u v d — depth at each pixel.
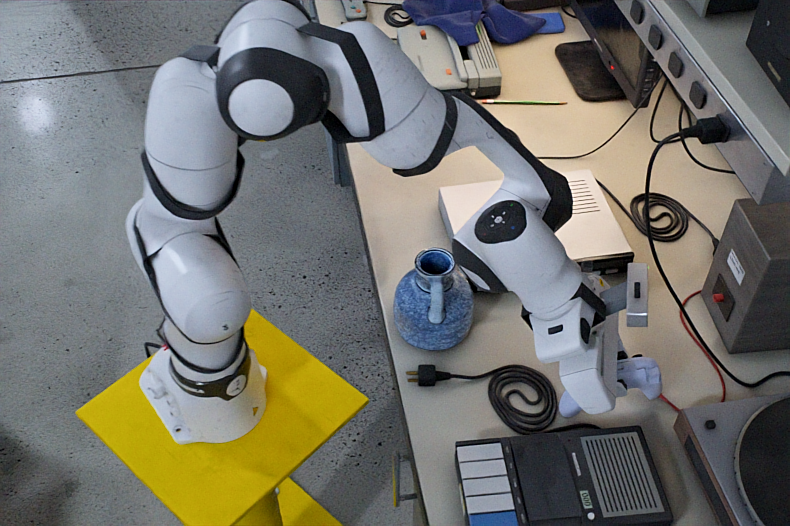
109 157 3.043
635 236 1.501
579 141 1.690
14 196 2.905
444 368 1.308
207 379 1.264
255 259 2.674
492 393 1.270
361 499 2.092
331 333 2.460
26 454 2.199
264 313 2.517
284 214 2.816
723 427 1.154
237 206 2.848
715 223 1.520
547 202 1.130
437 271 1.370
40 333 2.480
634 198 1.562
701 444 1.137
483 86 1.774
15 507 2.095
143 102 3.273
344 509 2.074
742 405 1.178
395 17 2.033
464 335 1.328
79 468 2.167
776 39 1.010
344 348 2.420
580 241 1.430
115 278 2.628
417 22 1.975
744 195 1.570
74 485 2.134
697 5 1.123
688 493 1.154
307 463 2.165
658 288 1.414
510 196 1.137
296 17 0.983
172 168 1.011
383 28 2.000
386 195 1.589
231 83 0.893
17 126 3.182
